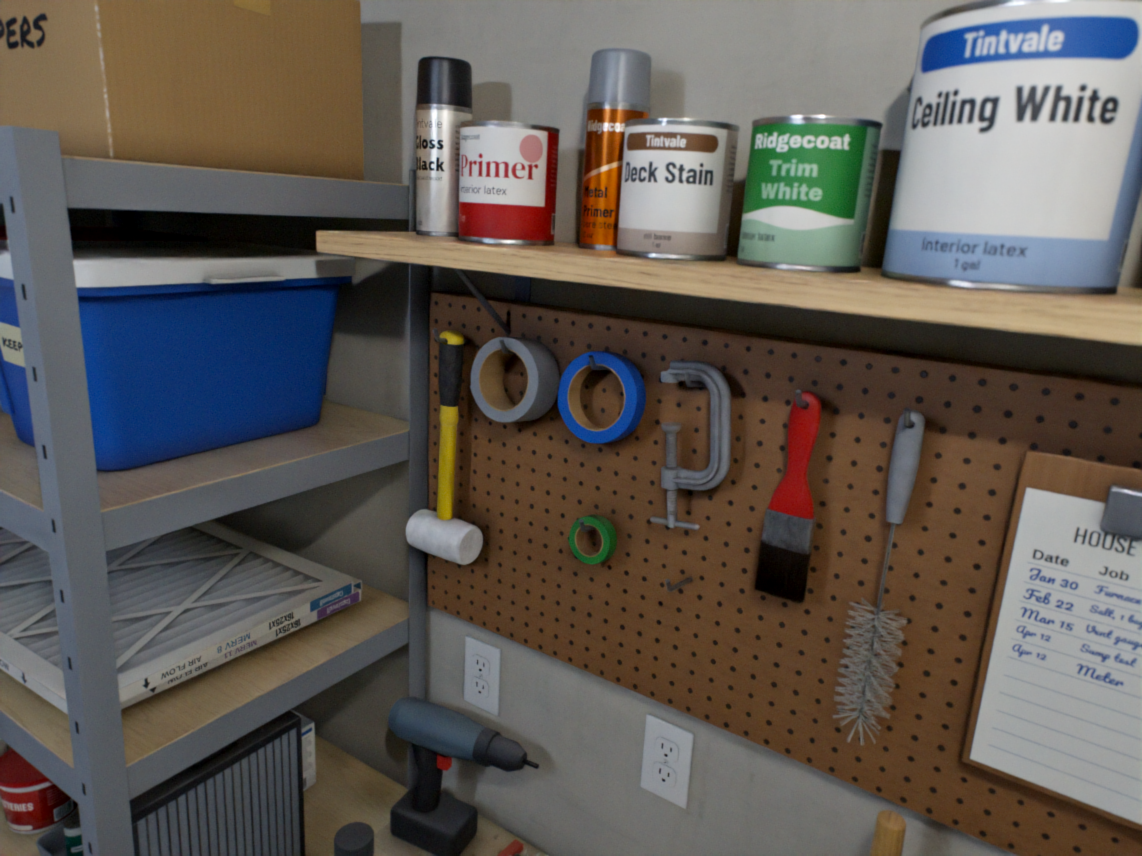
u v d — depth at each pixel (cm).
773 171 67.8
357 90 103.3
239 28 87.7
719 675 96.4
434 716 116.7
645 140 73.7
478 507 113.5
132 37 78.2
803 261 68.1
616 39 91.6
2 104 85.5
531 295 105.0
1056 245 56.2
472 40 102.6
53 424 75.9
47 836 119.1
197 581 121.6
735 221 87.8
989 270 57.7
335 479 106.1
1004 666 75.0
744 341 86.6
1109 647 70.0
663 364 92.7
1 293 90.5
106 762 87.0
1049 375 71.7
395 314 119.7
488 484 111.6
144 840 97.9
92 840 88.7
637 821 112.0
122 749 88.2
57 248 73.4
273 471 97.7
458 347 105.1
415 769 132.3
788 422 82.0
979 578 77.9
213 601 113.8
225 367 99.4
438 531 109.8
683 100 88.5
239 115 89.4
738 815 102.3
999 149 55.9
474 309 107.0
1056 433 72.0
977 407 75.1
